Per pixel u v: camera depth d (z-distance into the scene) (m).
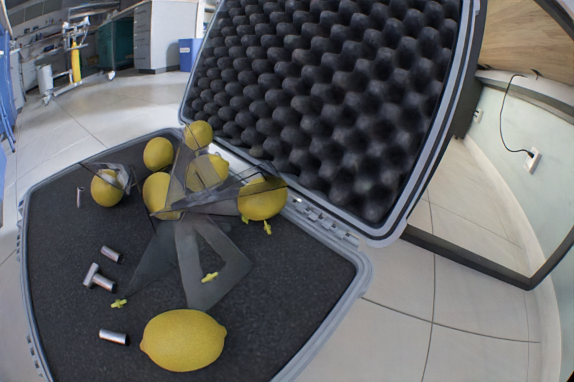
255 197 0.248
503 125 0.814
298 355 0.147
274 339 0.163
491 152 0.936
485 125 1.065
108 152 0.358
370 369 0.238
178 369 0.103
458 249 0.428
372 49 0.238
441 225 0.542
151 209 0.232
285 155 0.336
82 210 0.234
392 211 0.234
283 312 0.187
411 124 0.233
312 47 0.272
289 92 0.305
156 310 0.163
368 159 0.259
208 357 0.115
